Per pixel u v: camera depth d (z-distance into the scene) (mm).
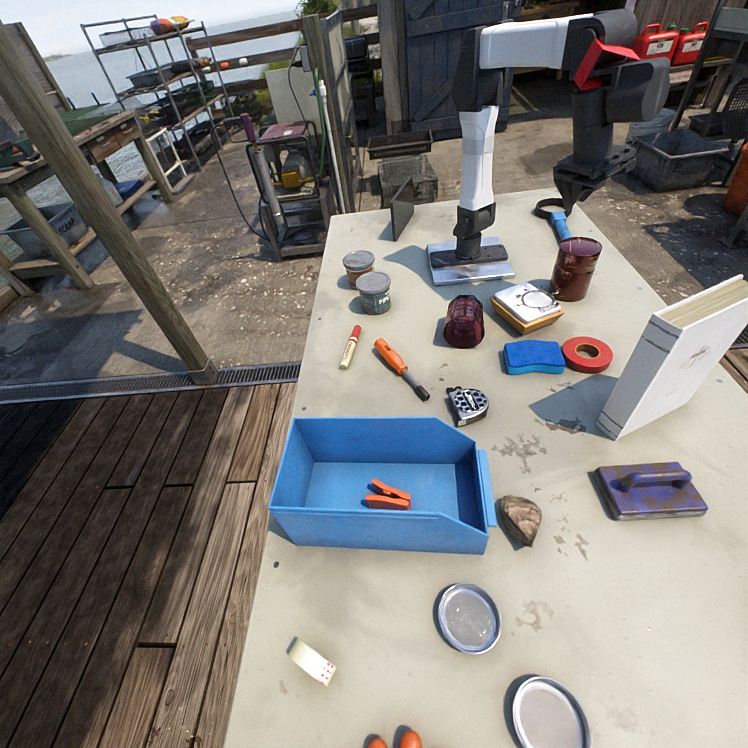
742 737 366
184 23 5076
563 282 824
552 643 435
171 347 2382
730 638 417
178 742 1068
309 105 2604
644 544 493
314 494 602
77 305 2933
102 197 1410
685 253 2327
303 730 413
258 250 3166
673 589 455
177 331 1824
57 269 2987
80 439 1943
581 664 419
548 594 469
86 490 1711
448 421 669
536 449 608
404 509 548
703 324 447
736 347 1770
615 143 3727
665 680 401
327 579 516
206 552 1437
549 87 5607
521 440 623
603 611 449
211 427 1871
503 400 685
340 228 1276
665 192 2898
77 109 3605
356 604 490
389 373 771
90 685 1191
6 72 1107
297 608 496
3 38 1088
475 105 733
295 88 2536
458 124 4388
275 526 579
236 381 2083
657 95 515
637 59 531
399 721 407
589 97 560
